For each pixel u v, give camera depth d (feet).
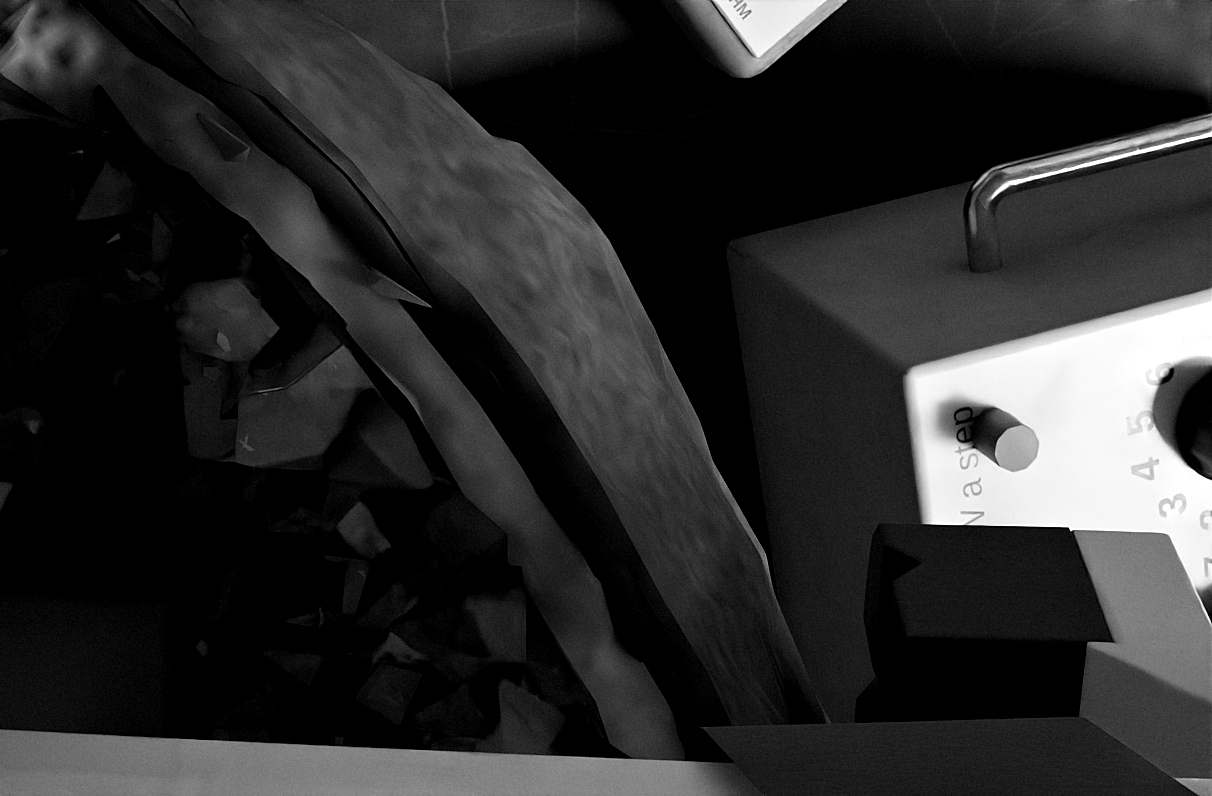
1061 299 3.037
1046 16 3.463
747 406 3.491
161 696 0.466
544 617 0.457
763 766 0.342
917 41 3.425
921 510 2.978
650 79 3.345
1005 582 0.484
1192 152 3.411
